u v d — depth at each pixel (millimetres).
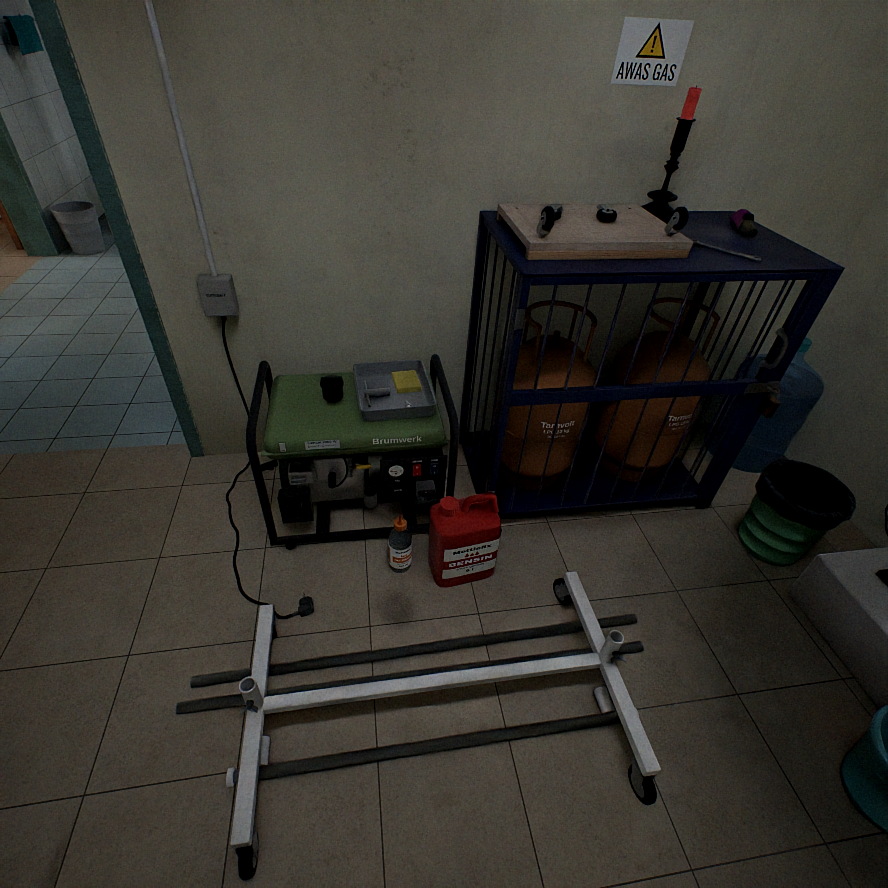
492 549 1426
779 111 1417
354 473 1553
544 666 1195
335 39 1169
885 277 1608
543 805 1091
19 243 3171
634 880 1005
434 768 1133
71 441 1885
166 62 1140
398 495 1525
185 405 1708
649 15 1232
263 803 1069
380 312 1611
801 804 1118
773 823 1089
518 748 1172
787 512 1455
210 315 1487
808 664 1364
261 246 1430
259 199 1354
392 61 1211
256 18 1126
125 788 1079
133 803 1060
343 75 1213
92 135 1207
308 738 1166
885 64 1384
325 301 1560
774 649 1391
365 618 1400
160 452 1863
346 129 1283
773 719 1251
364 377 1588
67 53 1110
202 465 1822
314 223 1413
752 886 1008
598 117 1355
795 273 1225
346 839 1030
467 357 1736
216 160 1283
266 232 1408
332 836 1033
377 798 1085
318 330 1618
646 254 1215
